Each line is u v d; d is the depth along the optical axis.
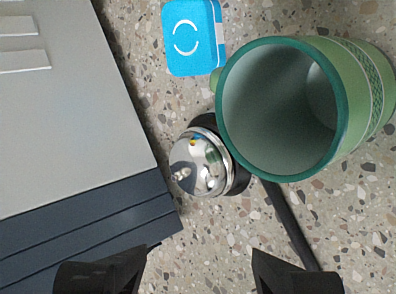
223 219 0.481
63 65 0.460
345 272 0.402
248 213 0.458
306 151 0.337
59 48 0.464
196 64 0.434
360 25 0.352
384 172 0.363
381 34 0.344
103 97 0.479
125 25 0.516
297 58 0.352
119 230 0.438
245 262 0.473
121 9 0.515
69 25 0.482
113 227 0.435
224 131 0.317
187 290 0.539
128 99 0.500
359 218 0.384
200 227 0.504
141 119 0.530
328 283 0.182
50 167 0.414
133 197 0.461
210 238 0.498
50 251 0.388
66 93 0.451
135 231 0.449
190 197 0.505
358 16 0.352
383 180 0.365
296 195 0.419
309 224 0.416
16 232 0.375
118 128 0.478
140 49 0.509
